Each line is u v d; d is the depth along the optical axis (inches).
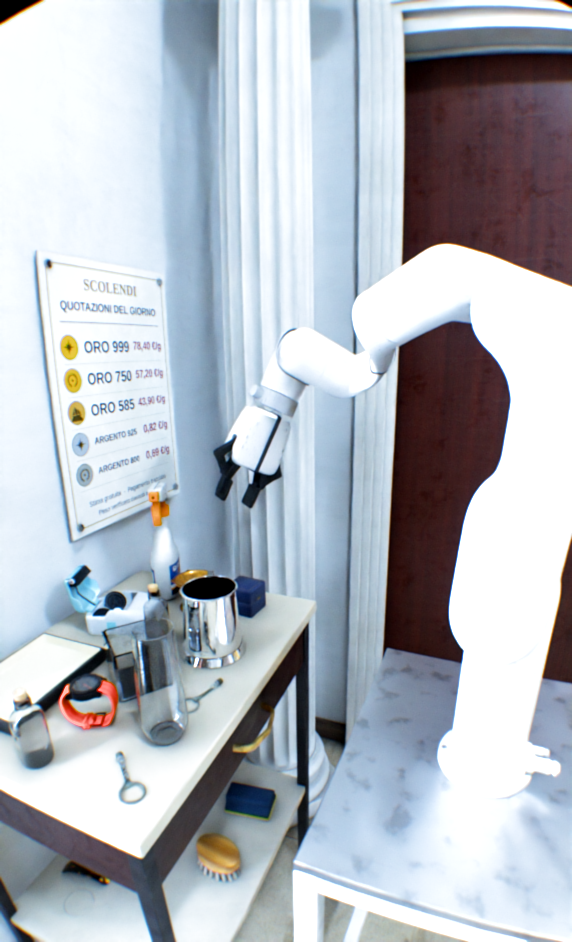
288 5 31.45
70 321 32.30
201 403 50.16
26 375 30.24
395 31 38.26
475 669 22.32
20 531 31.15
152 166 38.48
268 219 36.07
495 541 17.27
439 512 55.62
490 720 22.26
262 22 31.45
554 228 43.42
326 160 44.66
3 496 29.66
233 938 29.18
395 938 39.91
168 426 44.26
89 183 32.58
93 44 29.87
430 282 20.87
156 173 39.09
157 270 41.16
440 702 29.86
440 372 51.20
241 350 39.71
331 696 63.07
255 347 39.05
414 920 18.45
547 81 39.38
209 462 52.85
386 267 44.93
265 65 32.59
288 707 49.14
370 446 50.26
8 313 28.33
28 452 31.12
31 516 31.88
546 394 17.56
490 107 41.96
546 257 44.45
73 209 31.68
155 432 42.58
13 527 30.60
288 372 30.17
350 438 52.07
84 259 32.63
